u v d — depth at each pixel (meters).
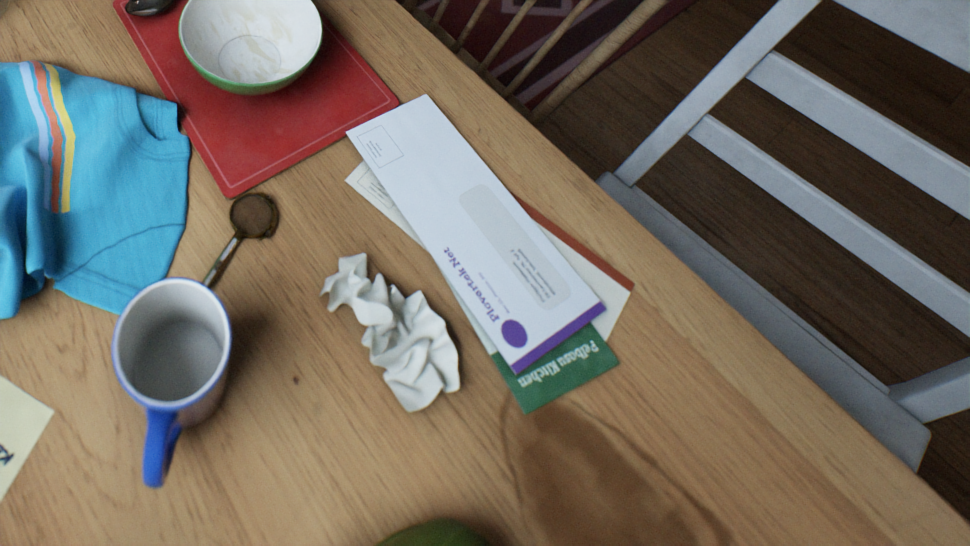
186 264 0.534
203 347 0.484
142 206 0.563
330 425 0.457
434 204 0.570
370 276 0.531
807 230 1.350
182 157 0.598
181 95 0.646
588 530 0.420
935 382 0.712
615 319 0.512
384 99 0.650
